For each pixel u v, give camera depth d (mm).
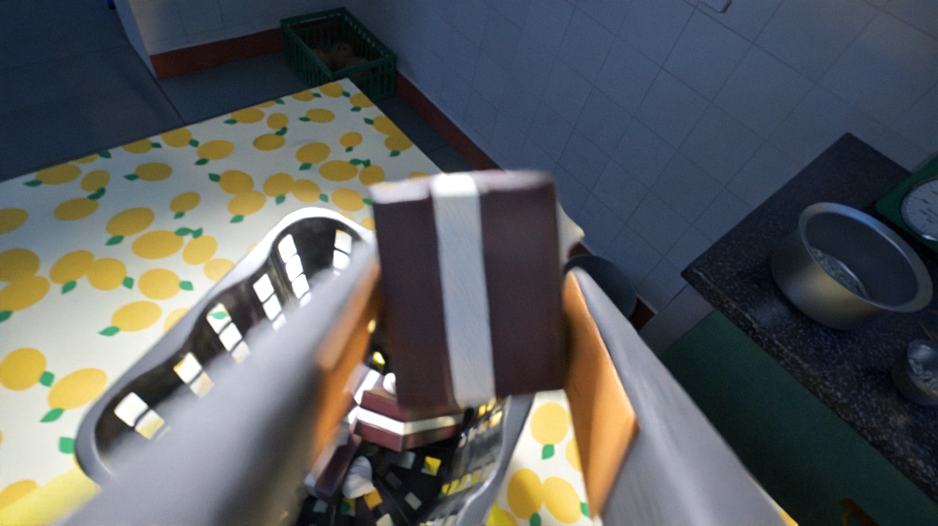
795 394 660
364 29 2064
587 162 1510
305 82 2053
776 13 971
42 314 543
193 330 387
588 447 95
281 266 473
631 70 1263
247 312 446
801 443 687
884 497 627
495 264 108
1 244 582
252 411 63
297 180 725
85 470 314
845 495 669
